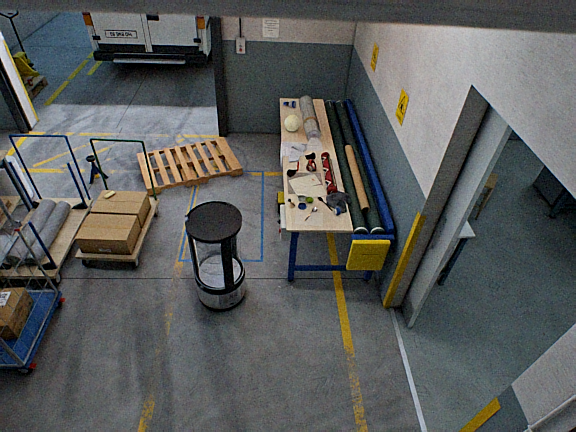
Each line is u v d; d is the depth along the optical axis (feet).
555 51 4.820
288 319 11.317
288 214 10.808
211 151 16.885
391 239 10.487
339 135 14.119
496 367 10.514
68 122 18.781
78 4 1.338
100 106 20.107
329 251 13.385
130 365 10.040
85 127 18.515
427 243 9.793
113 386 9.615
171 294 11.740
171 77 23.140
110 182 15.536
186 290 11.880
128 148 17.377
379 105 12.413
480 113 7.266
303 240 13.710
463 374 10.324
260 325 11.123
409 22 1.448
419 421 9.369
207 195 15.248
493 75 6.173
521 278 12.919
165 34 21.333
